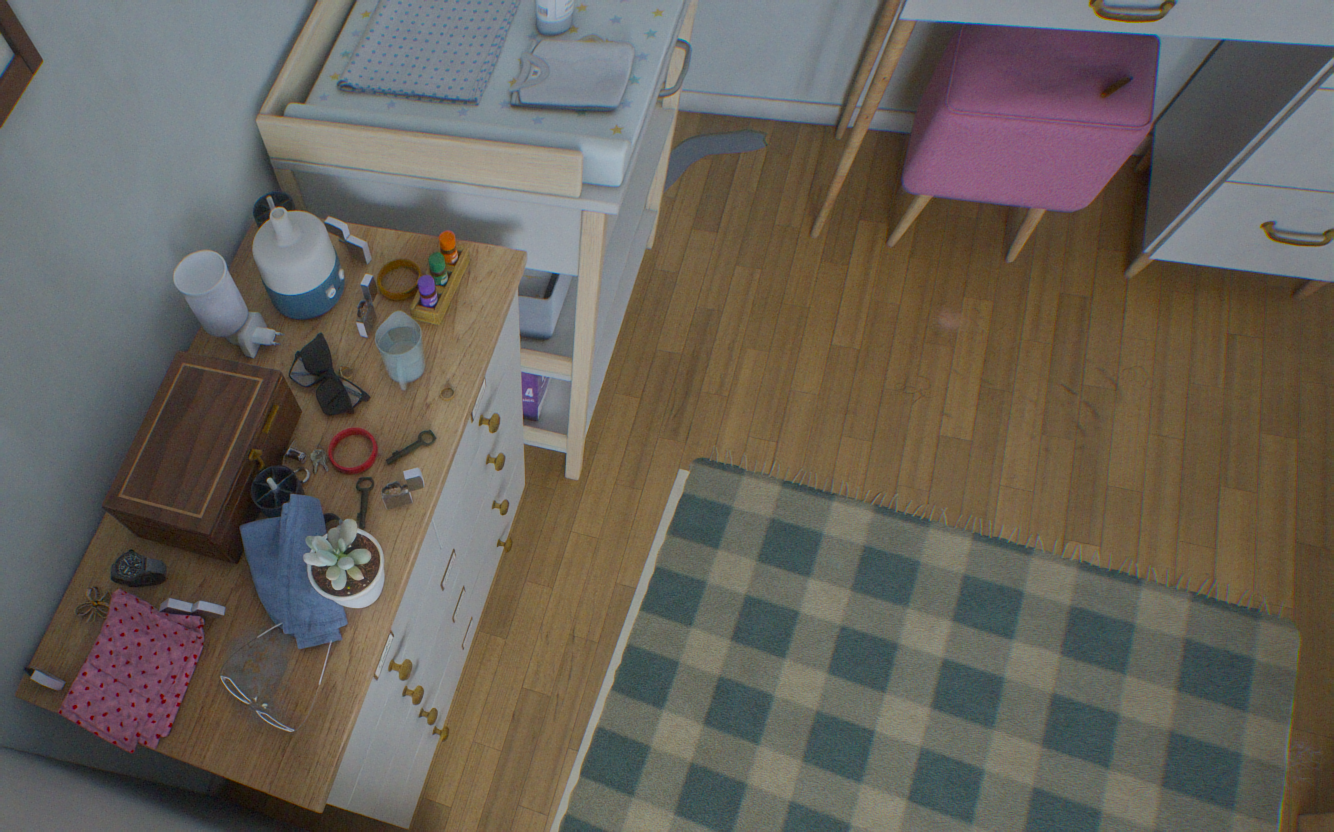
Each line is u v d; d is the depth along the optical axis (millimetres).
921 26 1960
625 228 1712
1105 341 1892
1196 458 1762
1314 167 1554
